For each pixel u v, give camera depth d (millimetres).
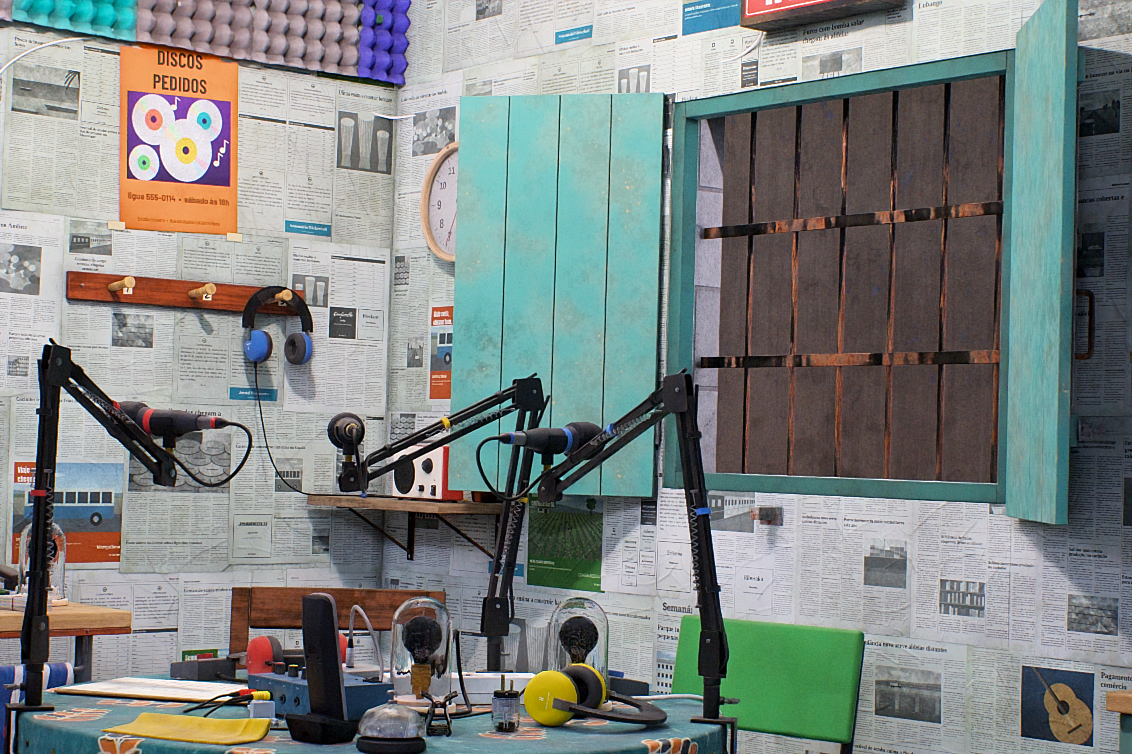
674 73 4374
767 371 8347
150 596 4703
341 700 2625
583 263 4398
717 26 4278
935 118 7740
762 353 8374
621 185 4382
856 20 3986
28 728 2766
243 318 4783
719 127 4459
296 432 4952
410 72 5108
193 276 4779
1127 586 3461
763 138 8425
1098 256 3536
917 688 3796
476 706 3026
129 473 4672
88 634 3840
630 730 2813
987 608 3681
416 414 5025
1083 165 3568
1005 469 3671
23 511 4509
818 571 3995
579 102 4415
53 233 4562
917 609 3803
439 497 4598
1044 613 3587
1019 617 3628
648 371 4349
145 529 4696
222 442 4825
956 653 3731
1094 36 3563
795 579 4042
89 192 4615
